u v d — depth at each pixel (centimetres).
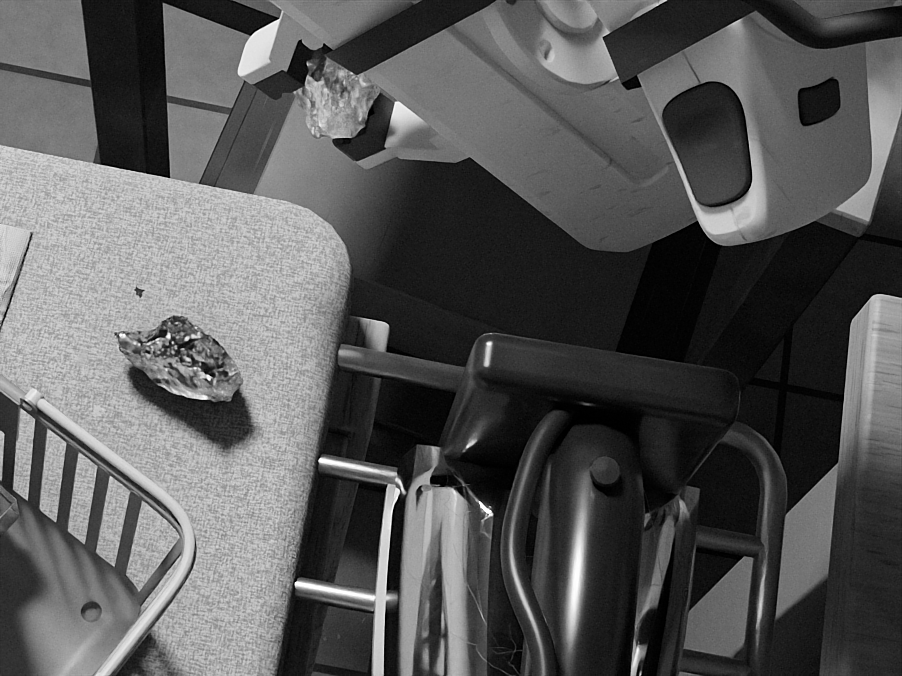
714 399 57.3
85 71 169.2
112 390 67.9
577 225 64.4
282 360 68.9
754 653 68.0
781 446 164.4
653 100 52.2
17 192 70.0
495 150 61.7
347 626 155.2
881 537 69.1
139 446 67.3
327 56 59.3
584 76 57.0
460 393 59.4
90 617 65.0
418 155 64.2
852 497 69.9
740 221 51.9
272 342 69.1
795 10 48.4
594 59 57.5
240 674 65.0
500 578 62.0
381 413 138.4
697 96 51.3
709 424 57.5
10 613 64.4
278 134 144.9
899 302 72.4
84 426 67.3
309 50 62.9
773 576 69.0
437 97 60.0
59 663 64.1
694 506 65.2
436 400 139.2
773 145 51.4
